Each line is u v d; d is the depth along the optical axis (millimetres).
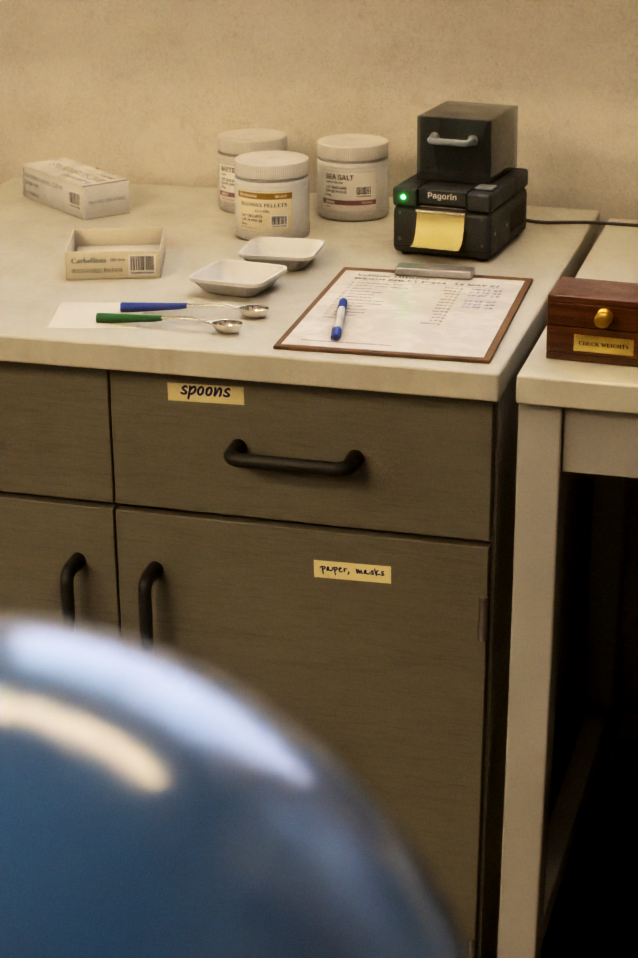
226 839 201
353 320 2053
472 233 2279
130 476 2086
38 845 191
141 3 2646
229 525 2071
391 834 230
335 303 2114
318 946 199
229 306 2082
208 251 2352
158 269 2233
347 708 2109
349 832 217
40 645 222
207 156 2699
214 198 2624
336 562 2050
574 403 1883
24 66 2727
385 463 1997
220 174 2535
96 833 194
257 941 194
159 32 2653
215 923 193
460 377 1907
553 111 2540
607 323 1888
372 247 2364
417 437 1977
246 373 1970
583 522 2733
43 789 197
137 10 2651
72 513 2120
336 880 208
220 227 2467
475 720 2070
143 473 2080
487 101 2560
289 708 2130
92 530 2120
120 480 2091
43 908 186
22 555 2158
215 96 2664
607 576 2627
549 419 1912
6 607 2188
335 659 2092
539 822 2075
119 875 192
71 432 2087
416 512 2006
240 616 2106
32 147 2768
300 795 215
